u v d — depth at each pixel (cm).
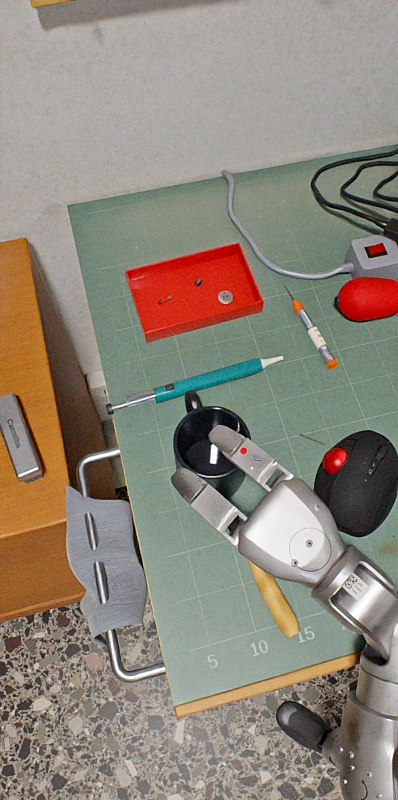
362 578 53.1
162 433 73.7
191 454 71.9
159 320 80.0
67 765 135.8
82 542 69.8
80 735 138.6
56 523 74.0
